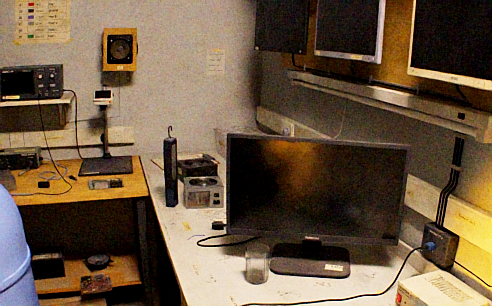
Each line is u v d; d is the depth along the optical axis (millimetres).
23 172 1829
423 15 1007
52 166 1986
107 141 2125
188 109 2388
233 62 2432
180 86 2333
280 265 1240
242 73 2474
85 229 2283
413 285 1067
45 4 1882
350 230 1219
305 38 1647
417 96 1231
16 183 1706
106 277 2011
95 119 2164
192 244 1348
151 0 2131
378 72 1438
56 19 1930
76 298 1923
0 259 1023
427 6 989
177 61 2287
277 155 1167
